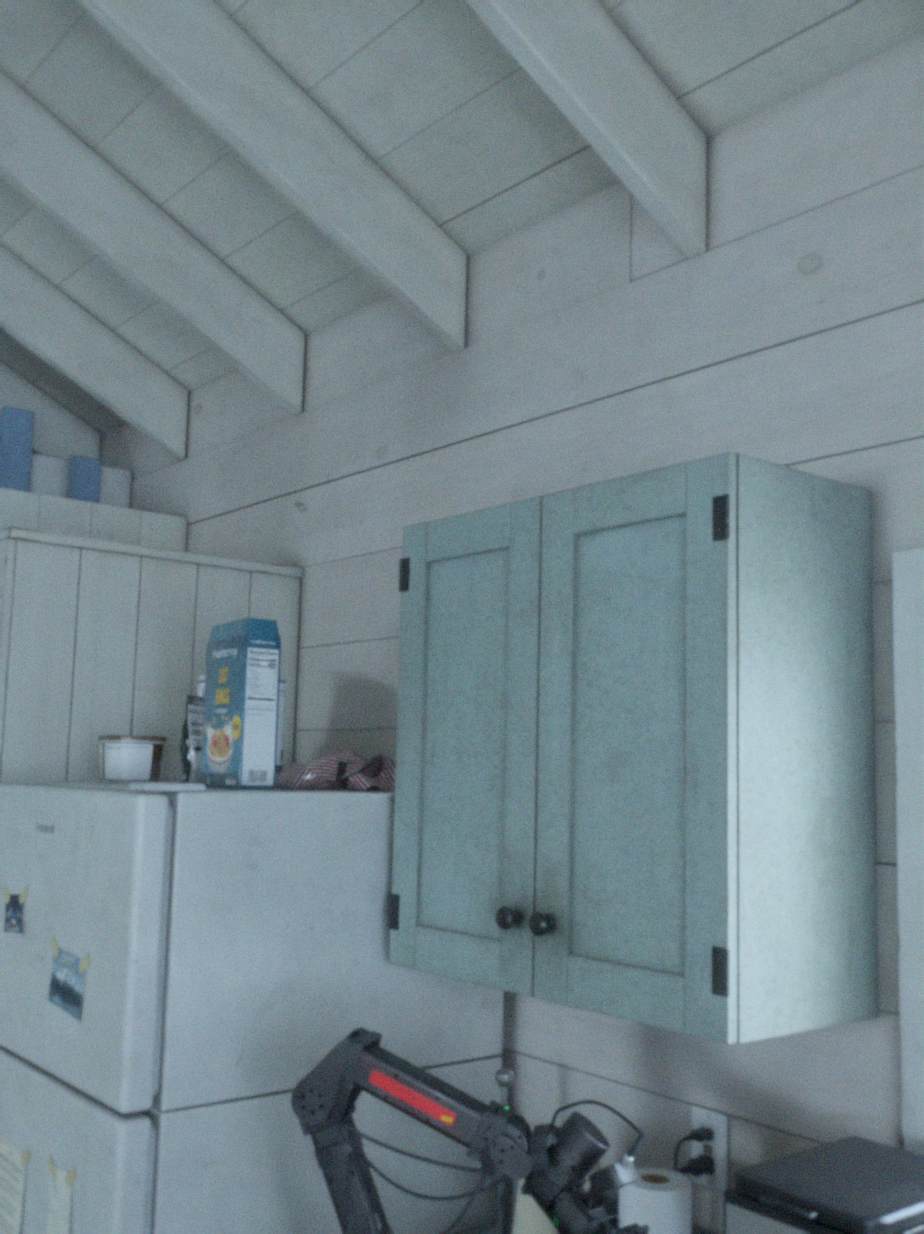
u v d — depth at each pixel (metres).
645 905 1.618
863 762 1.706
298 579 2.982
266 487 3.169
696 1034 1.523
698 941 1.534
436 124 2.299
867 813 1.703
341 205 2.385
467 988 2.183
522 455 2.385
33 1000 2.069
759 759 1.562
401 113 2.308
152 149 2.682
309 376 3.061
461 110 2.245
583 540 1.774
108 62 2.494
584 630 1.755
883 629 1.735
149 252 2.828
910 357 1.742
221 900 1.894
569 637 1.767
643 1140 1.991
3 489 3.186
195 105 2.225
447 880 1.945
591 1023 2.103
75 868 1.982
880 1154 1.525
